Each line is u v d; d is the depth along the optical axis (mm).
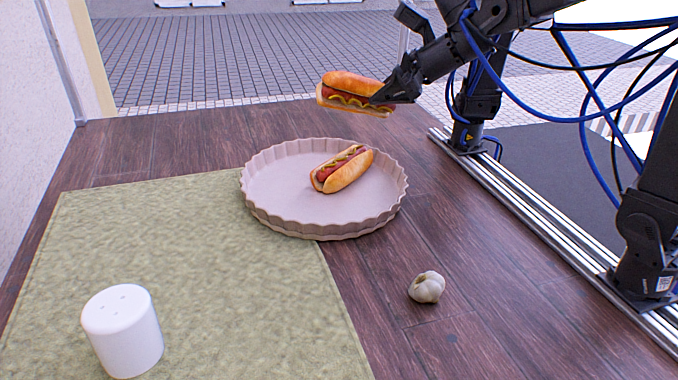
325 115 1069
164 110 3184
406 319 534
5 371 457
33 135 1254
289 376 460
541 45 5424
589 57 4999
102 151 884
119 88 3772
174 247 632
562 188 2376
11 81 1168
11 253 1051
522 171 2526
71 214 693
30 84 1280
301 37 5478
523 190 757
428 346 501
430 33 647
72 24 1730
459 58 638
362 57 4775
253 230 670
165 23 5968
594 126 3287
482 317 540
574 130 3038
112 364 437
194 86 3860
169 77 4051
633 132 3448
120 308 431
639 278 521
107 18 6149
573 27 546
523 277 602
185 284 570
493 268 616
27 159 1198
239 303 544
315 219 688
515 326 529
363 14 6843
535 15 527
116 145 908
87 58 1864
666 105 495
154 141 927
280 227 653
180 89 3787
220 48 4949
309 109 1100
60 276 577
